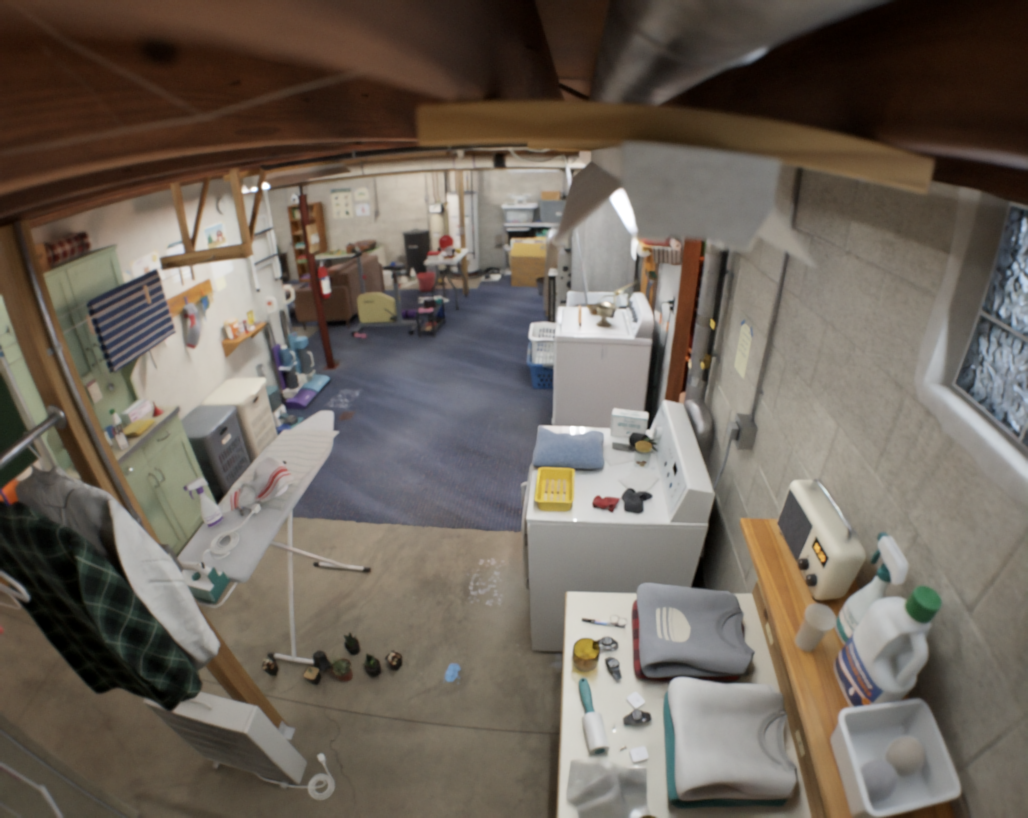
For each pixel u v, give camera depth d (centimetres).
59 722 166.8
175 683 104.4
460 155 375.1
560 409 378.0
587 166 121.3
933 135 28.2
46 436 184.8
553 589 209.1
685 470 184.6
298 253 841.5
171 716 146.0
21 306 72.6
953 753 60.1
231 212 335.7
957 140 25.7
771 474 156.4
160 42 34.9
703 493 176.7
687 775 93.6
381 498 335.2
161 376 284.5
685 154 34.8
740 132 37.0
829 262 114.5
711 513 225.3
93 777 150.3
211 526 175.7
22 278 71.2
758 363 169.8
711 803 97.7
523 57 56.6
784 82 53.5
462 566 286.4
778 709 113.5
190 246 210.7
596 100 94.8
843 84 39.6
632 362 353.1
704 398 234.8
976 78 22.0
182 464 272.9
